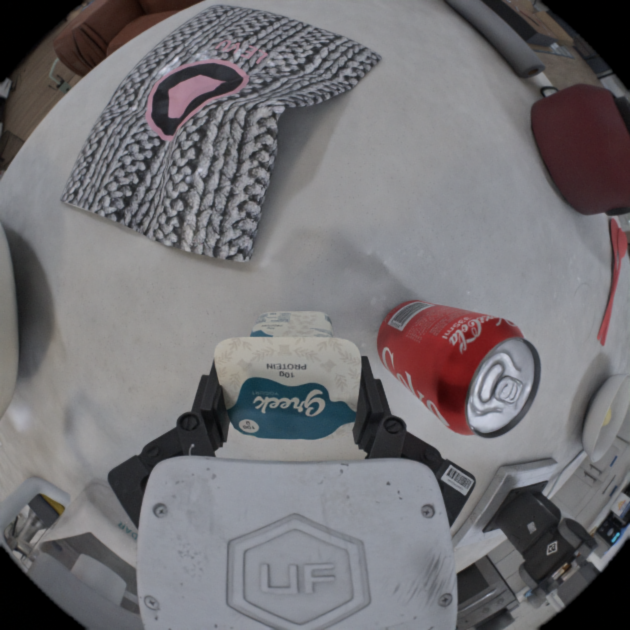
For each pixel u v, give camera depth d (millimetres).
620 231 231
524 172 216
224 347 117
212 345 213
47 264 188
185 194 173
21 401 200
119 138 167
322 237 210
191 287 206
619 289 254
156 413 216
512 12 691
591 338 254
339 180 205
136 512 74
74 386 206
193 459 80
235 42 166
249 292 211
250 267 208
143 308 205
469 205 216
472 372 106
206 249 188
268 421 137
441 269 221
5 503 75
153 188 191
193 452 96
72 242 190
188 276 205
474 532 254
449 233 217
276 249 208
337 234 210
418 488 77
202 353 213
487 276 225
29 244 182
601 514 497
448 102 201
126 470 88
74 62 339
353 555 58
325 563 56
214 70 178
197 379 216
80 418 210
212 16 158
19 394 199
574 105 120
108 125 164
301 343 116
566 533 130
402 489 77
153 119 177
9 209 169
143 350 209
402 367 163
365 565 55
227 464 81
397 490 77
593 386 268
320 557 58
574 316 244
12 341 148
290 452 230
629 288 259
